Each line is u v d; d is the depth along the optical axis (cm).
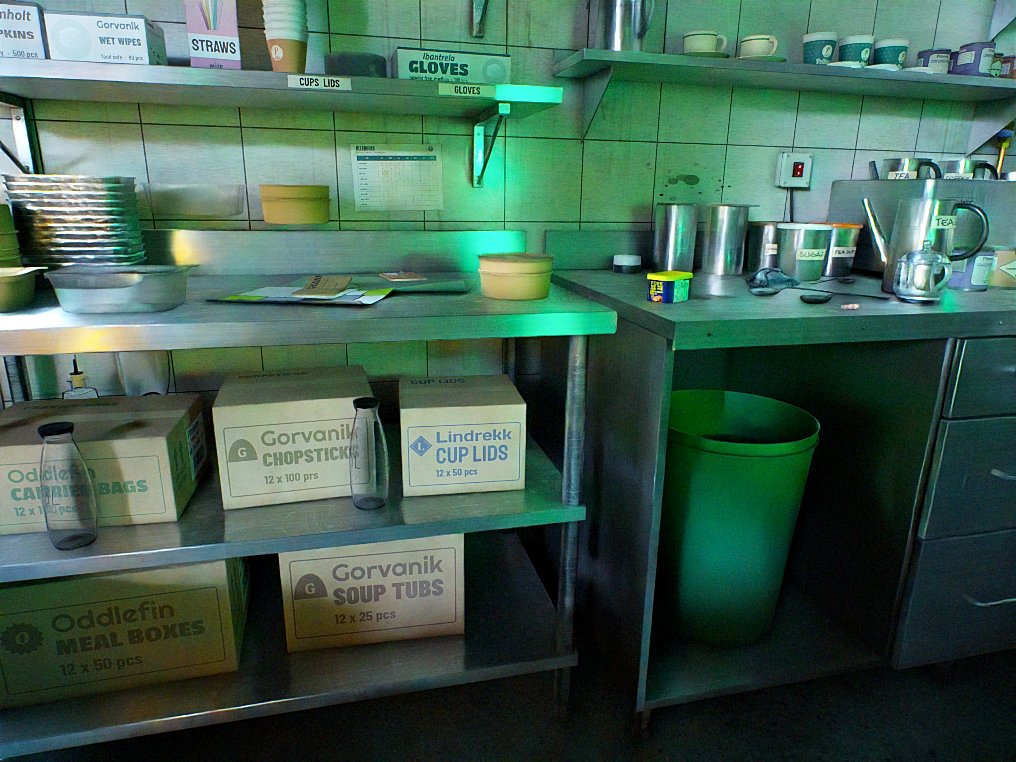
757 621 140.1
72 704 118.6
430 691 146.3
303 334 99.8
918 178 149.5
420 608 135.5
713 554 133.5
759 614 139.6
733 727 137.6
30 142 135.0
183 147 143.3
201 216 147.8
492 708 141.7
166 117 141.0
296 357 161.3
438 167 157.1
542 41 155.2
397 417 171.7
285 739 132.9
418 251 158.3
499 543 175.4
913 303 123.9
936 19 177.8
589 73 152.2
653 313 109.2
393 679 125.9
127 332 93.9
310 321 99.6
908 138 185.6
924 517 127.8
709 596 137.0
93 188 121.0
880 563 137.4
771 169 178.1
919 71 156.2
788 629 147.0
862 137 182.0
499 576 160.3
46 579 114.4
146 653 121.4
